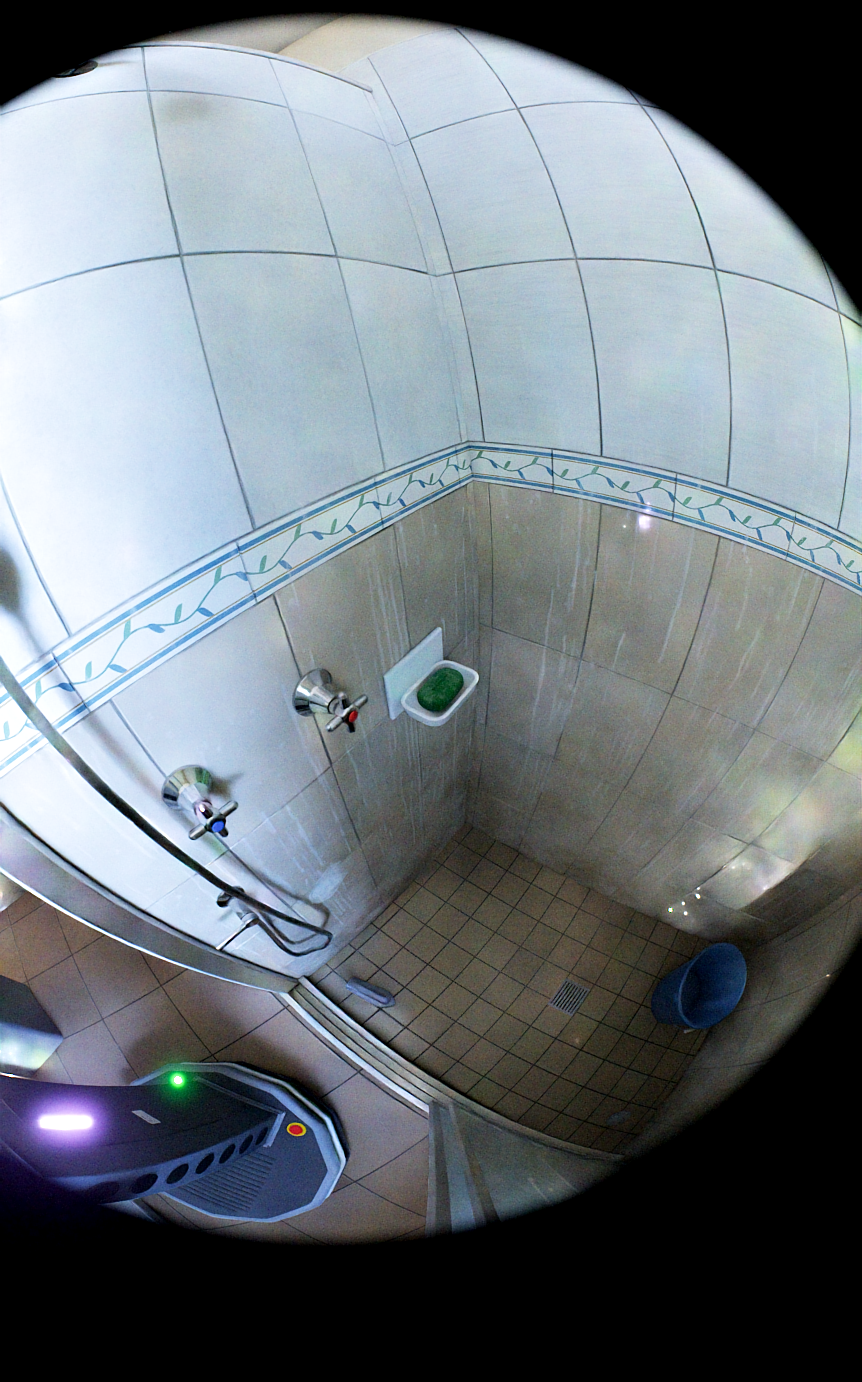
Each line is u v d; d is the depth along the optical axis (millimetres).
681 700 494
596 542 519
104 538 290
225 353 299
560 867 981
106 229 166
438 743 846
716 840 480
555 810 888
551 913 893
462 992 766
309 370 365
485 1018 667
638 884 725
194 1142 180
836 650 204
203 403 307
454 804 1103
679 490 365
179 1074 483
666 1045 304
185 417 301
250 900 454
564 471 499
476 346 477
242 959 623
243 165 194
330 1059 661
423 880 1138
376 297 381
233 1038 738
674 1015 332
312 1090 563
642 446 380
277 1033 756
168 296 239
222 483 349
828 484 154
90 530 279
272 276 290
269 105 142
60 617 283
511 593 703
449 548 641
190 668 386
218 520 359
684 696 486
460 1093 458
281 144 194
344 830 693
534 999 667
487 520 661
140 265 206
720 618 386
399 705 652
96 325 212
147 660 349
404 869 1026
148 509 309
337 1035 677
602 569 532
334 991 853
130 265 201
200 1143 182
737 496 292
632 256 213
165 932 426
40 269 151
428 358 477
